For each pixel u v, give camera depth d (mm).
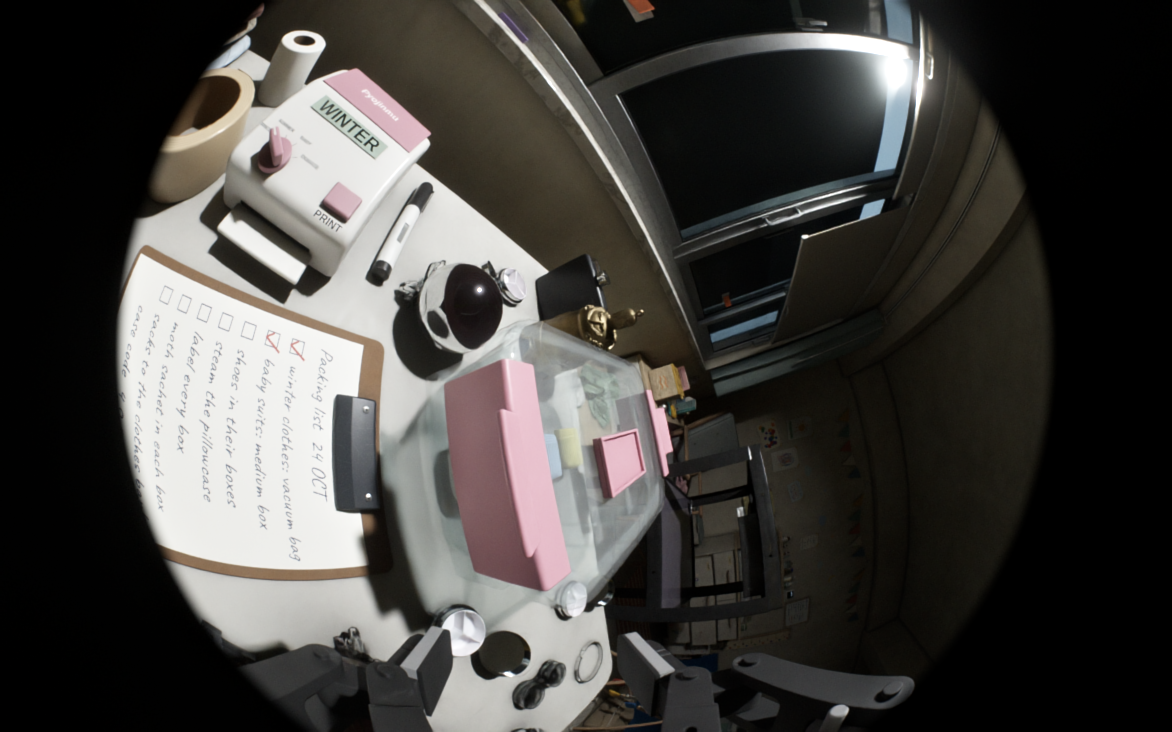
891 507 1204
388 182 131
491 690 97
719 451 2194
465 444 117
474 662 109
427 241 233
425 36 158
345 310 144
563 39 268
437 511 164
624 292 865
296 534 65
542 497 105
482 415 114
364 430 129
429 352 209
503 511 100
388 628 80
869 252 710
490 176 436
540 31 231
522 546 79
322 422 109
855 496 1583
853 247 694
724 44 240
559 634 196
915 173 286
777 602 414
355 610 71
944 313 697
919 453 1044
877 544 1154
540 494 105
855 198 528
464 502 112
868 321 1194
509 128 354
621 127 438
